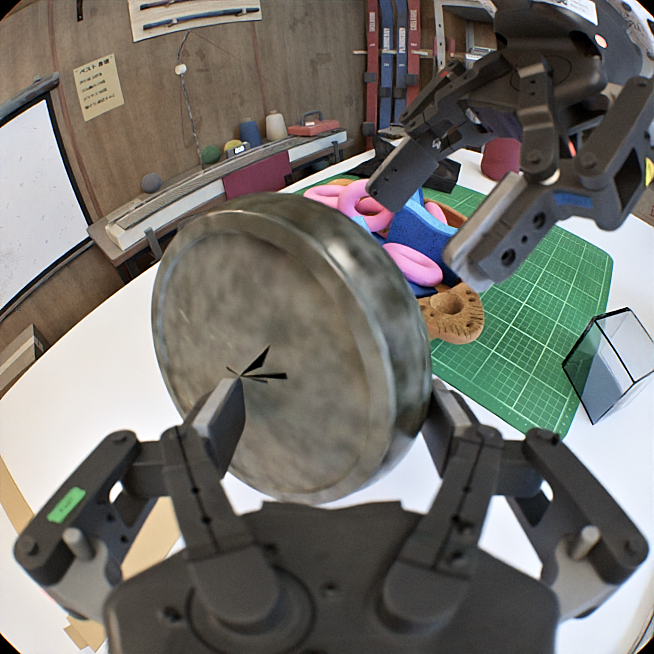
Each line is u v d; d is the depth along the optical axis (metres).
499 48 0.106
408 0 1.114
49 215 0.815
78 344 0.387
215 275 0.120
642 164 0.052
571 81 0.065
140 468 0.076
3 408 0.305
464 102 0.145
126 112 0.865
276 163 0.995
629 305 0.341
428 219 0.349
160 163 1.103
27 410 0.304
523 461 0.075
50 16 0.322
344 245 0.097
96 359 0.362
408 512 0.060
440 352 0.323
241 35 0.998
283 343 0.111
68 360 0.366
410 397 0.100
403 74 1.504
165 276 0.135
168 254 0.129
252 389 0.127
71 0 0.336
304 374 0.110
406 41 1.343
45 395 0.323
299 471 0.127
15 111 0.483
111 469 0.065
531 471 0.074
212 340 0.131
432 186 0.600
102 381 0.335
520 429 0.252
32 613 0.108
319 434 0.115
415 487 0.235
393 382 0.095
